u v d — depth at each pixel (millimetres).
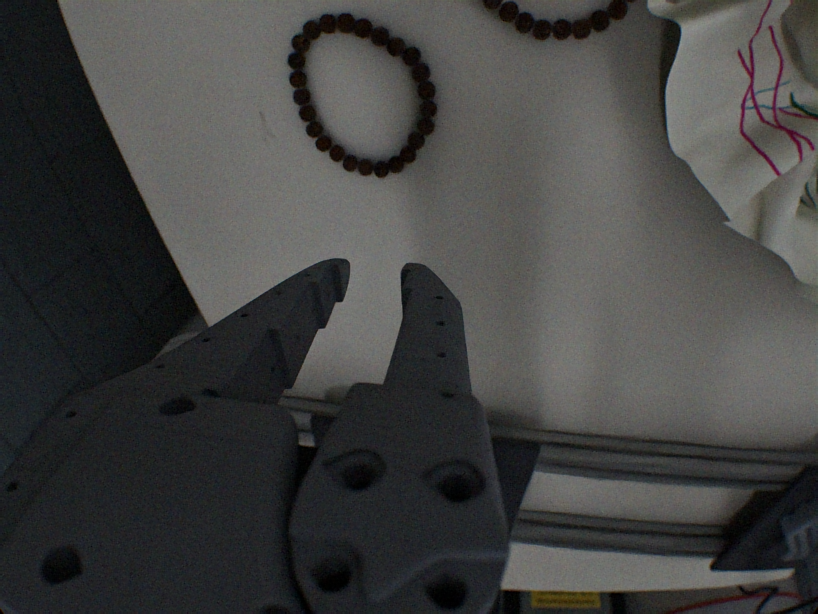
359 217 221
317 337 274
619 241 208
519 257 221
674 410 265
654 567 386
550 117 181
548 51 166
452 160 198
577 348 248
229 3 171
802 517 260
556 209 203
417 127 186
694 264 208
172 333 1137
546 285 228
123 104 203
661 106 170
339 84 185
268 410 52
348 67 181
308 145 203
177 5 174
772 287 207
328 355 282
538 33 157
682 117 160
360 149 201
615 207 198
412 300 95
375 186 210
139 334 1027
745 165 157
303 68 183
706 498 314
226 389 71
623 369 252
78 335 861
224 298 267
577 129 182
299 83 181
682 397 258
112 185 968
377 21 169
